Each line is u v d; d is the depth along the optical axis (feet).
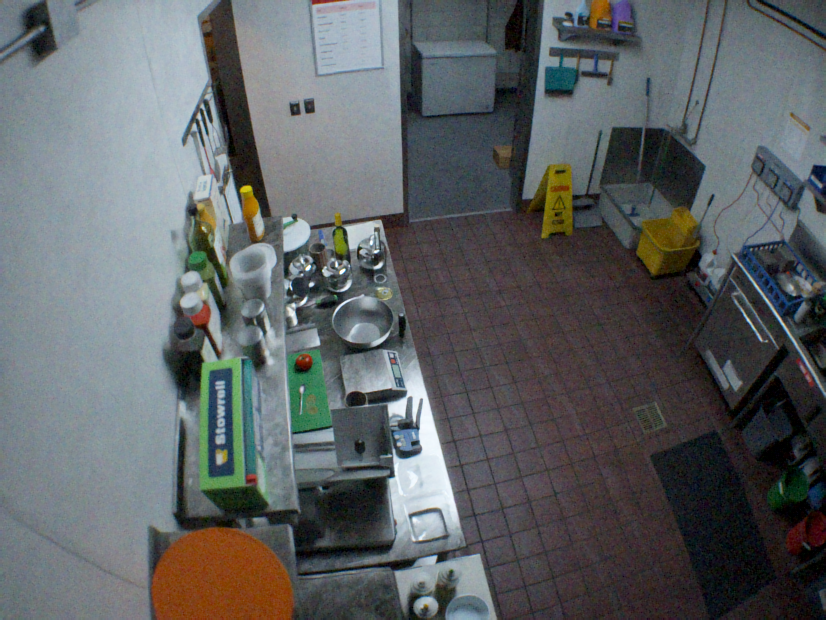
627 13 8.853
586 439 8.870
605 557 7.187
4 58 1.374
